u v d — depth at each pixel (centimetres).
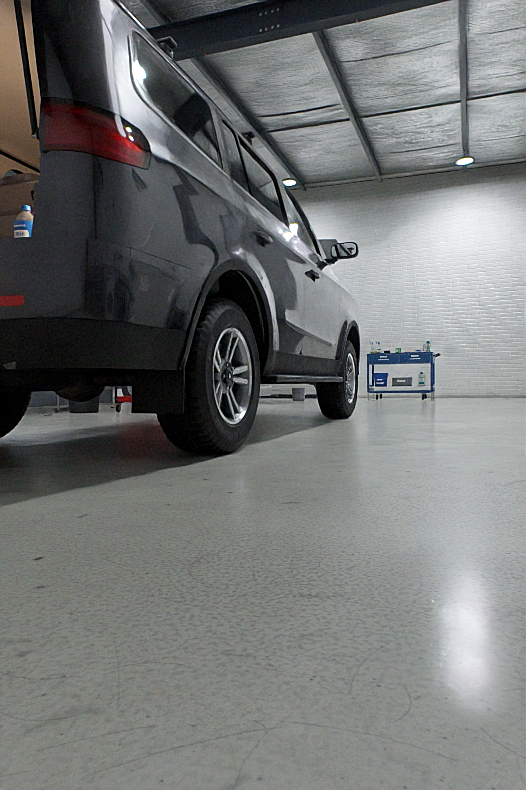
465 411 636.3
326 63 765.1
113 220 188.3
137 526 136.0
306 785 48.8
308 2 634.2
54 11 190.6
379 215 1214.4
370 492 174.3
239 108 921.5
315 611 84.5
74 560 110.6
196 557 111.1
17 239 179.2
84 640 76.2
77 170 182.4
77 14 194.2
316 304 413.9
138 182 197.6
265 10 651.5
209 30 678.0
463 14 665.3
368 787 48.5
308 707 60.0
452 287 1163.7
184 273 224.5
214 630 78.4
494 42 737.5
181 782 49.3
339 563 106.5
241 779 49.6
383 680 65.2
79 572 103.5
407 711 59.2
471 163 1140.3
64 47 187.9
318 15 630.4
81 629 79.6
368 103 896.3
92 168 184.1
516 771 50.6
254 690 63.3
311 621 81.0
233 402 283.0
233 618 82.3
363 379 1233.0
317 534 126.8
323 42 743.0
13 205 323.3
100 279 183.4
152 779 49.8
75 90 185.5
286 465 233.0
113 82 197.6
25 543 123.3
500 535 125.3
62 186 181.8
